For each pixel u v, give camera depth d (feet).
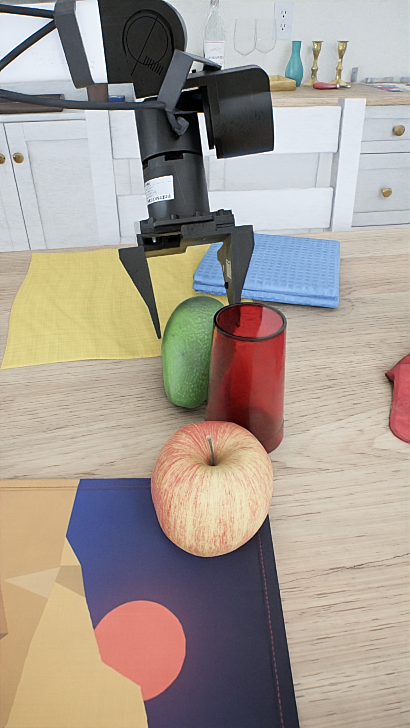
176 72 1.232
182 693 0.795
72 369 1.545
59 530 1.051
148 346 1.644
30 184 5.408
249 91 1.339
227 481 0.885
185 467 0.906
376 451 1.248
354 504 1.113
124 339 1.683
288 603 0.926
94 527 1.057
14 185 5.388
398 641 0.866
